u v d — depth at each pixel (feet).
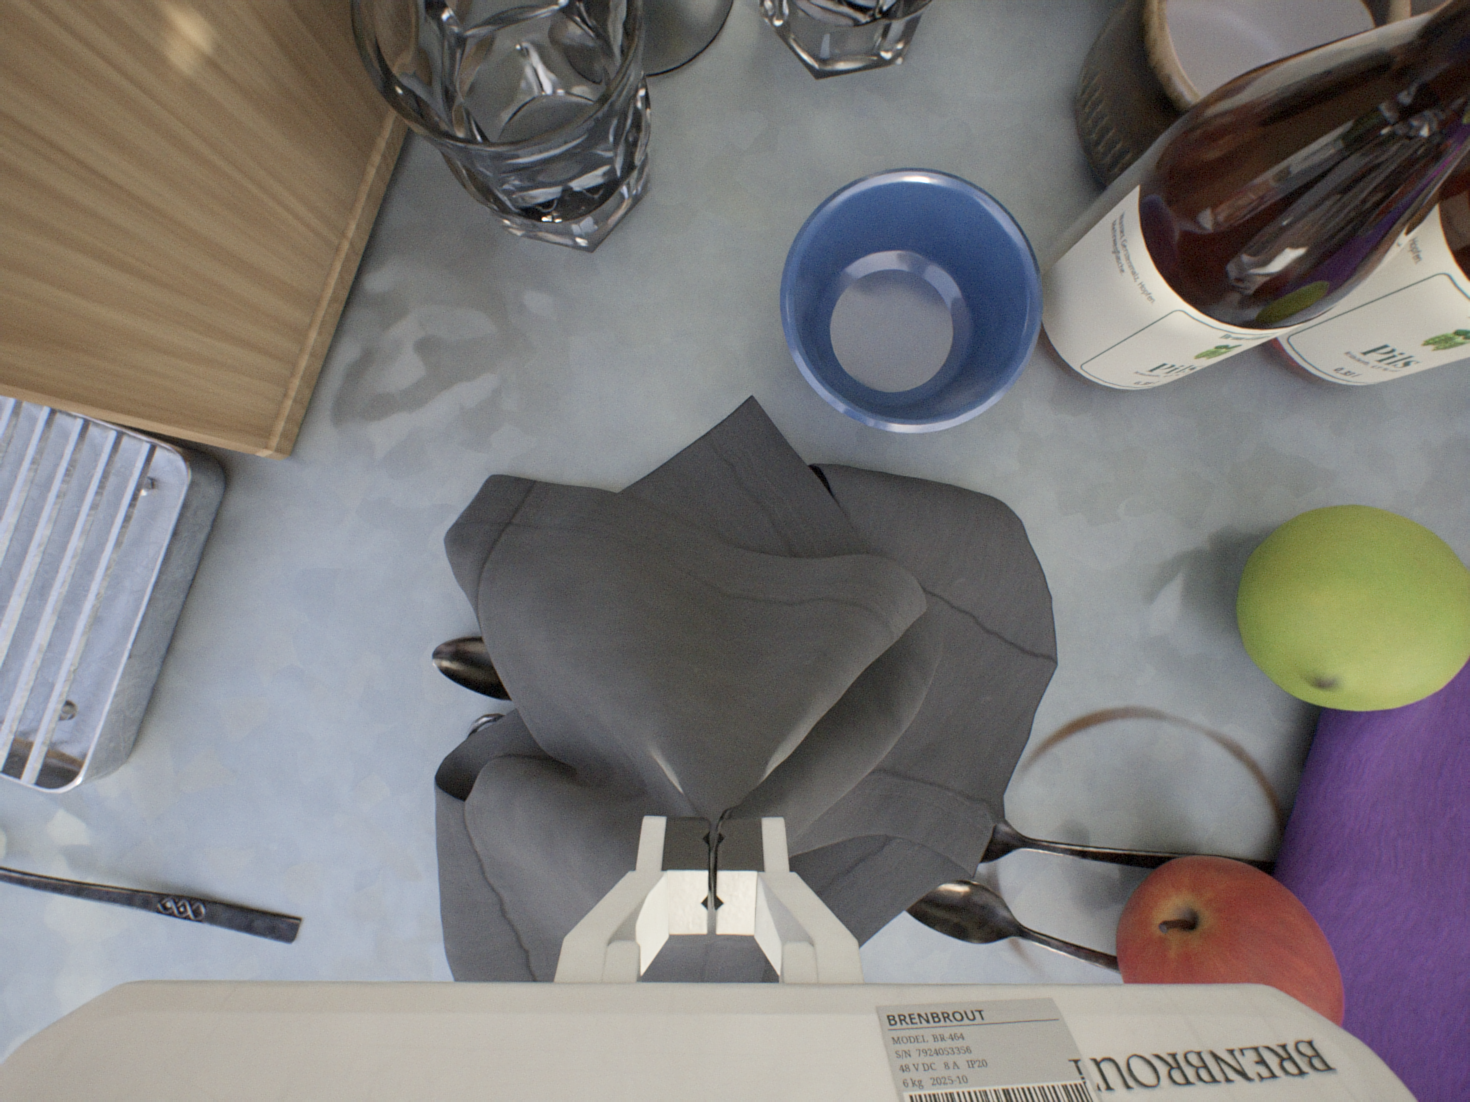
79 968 0.955
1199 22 0.968
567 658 0.739
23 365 0.586
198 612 0.964
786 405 0.978
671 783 0.604
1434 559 0.780
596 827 0.680
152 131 0.624
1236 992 0.398
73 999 0.954
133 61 0.589
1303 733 0.979
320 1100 0.334
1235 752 0.978
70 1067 0.342
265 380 0.857
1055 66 0.990
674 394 0.977
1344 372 0.909
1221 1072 0.358
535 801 0.762
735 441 0.962
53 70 0.536
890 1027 0.372
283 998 0.377
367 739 0.964
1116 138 0.899
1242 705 0.979
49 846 0.957
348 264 0.931
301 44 0.744
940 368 0.960
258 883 0.960
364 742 0.964
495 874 0.891
